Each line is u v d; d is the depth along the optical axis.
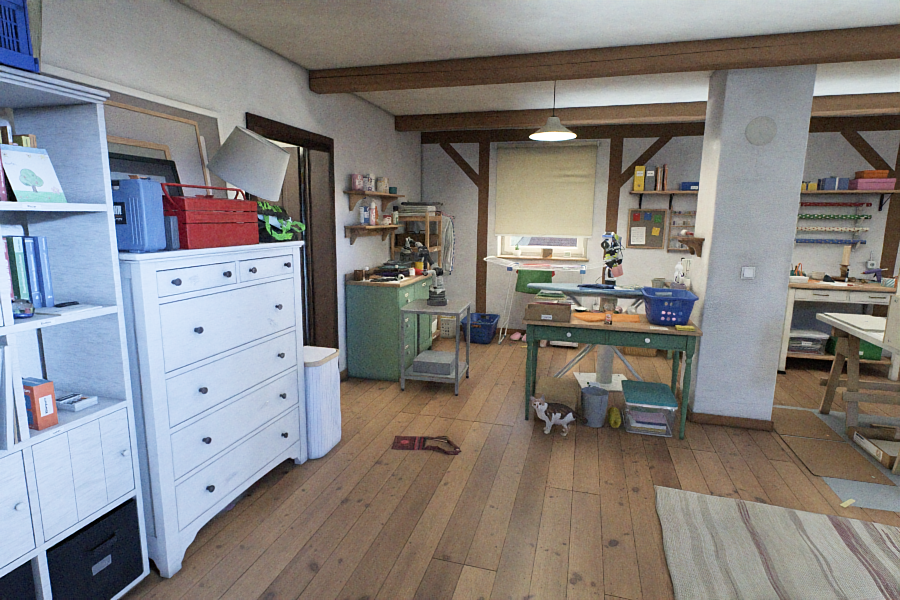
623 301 5.725
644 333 3.238
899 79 3.672
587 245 5.737
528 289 5.439
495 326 5.932
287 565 2.068
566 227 5.750
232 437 2.304
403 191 5.608
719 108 3.322
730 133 3.225
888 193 4.761
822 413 3.745
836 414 3.737
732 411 3.491
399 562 2.094
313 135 3.707
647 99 4.384
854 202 4.955
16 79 1.405
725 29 2.743
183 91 2.534
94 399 1.771
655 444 3.214
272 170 2.535
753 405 3.447
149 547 1.990
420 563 2.089
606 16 2.585
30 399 1.547
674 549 2.183
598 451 3.109
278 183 2.611
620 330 3.243
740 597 1.916
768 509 2.493
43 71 1.861
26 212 1.810
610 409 3.628
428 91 4.193
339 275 4.261
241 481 2.385
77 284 1.797
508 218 5.922
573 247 5.983
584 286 3.969
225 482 2.275
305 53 3.239
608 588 1.961
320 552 2.150
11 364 1.420
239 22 2.726
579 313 3.573
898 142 4.781
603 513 2.458
